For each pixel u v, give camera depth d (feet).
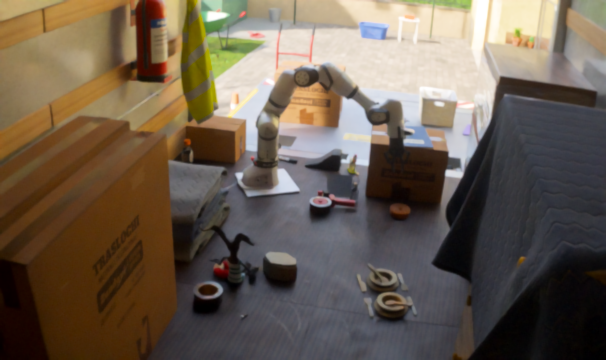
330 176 10.840
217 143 11.080
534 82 7.024
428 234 9.095
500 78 7.106
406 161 9.391
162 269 6.476
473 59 33.222
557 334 2.576
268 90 15.547
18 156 5.301
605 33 7.050
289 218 9.366
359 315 7.207
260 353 6.494
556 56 8.567
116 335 5.414
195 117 10.737
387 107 9.217
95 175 5.153
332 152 11.082
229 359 6.371
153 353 6.362
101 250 4.949
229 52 31.263
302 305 7.347
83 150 5.496
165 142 6.146
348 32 37.896
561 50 9.571
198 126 11.035
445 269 5.629
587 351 2.730
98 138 5.786
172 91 10.696
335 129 13.109
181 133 11.280
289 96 9.648
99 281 4.962
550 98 7.056
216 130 10.974
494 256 4.438
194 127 11.047
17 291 3.951
